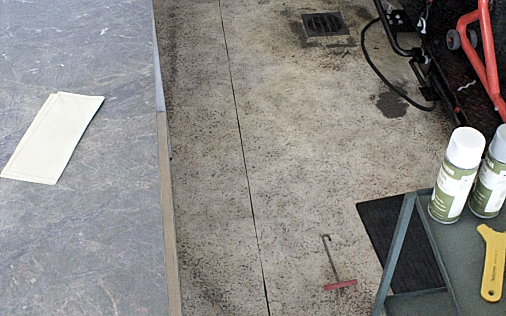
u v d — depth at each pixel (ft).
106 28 4.269
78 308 2.690
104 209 3.101
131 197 3.157
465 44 6.890
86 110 3.620
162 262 2.873
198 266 5.867
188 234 6.138
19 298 2.720
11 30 4.297
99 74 3.891
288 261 5.903
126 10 4.434
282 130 7.194
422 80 7.165
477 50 7.120
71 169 3.300
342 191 6.526
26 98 3.735
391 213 6.214
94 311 2.681
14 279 2.793
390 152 6.932
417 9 7.749
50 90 3.786
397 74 7.948
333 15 8.940
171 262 4.987
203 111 7.439
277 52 8.283
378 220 6.153
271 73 7.956
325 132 7.167
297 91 7.695
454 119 6.914
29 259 2.877
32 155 3.368
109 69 3.926
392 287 5.613
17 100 3.724
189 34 8.608
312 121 7.302
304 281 5.740
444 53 7.061
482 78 6.521
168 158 5.822
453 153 3.333
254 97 7.617
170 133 7.172
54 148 3.406
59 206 3.114
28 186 3.212
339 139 7.084
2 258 2.878
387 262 4.358
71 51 4.080
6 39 4.215
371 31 8.655
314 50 8.315
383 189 6.540
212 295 5.638
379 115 7.376
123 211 3.092
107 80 3.845
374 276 5.766
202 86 7.777
